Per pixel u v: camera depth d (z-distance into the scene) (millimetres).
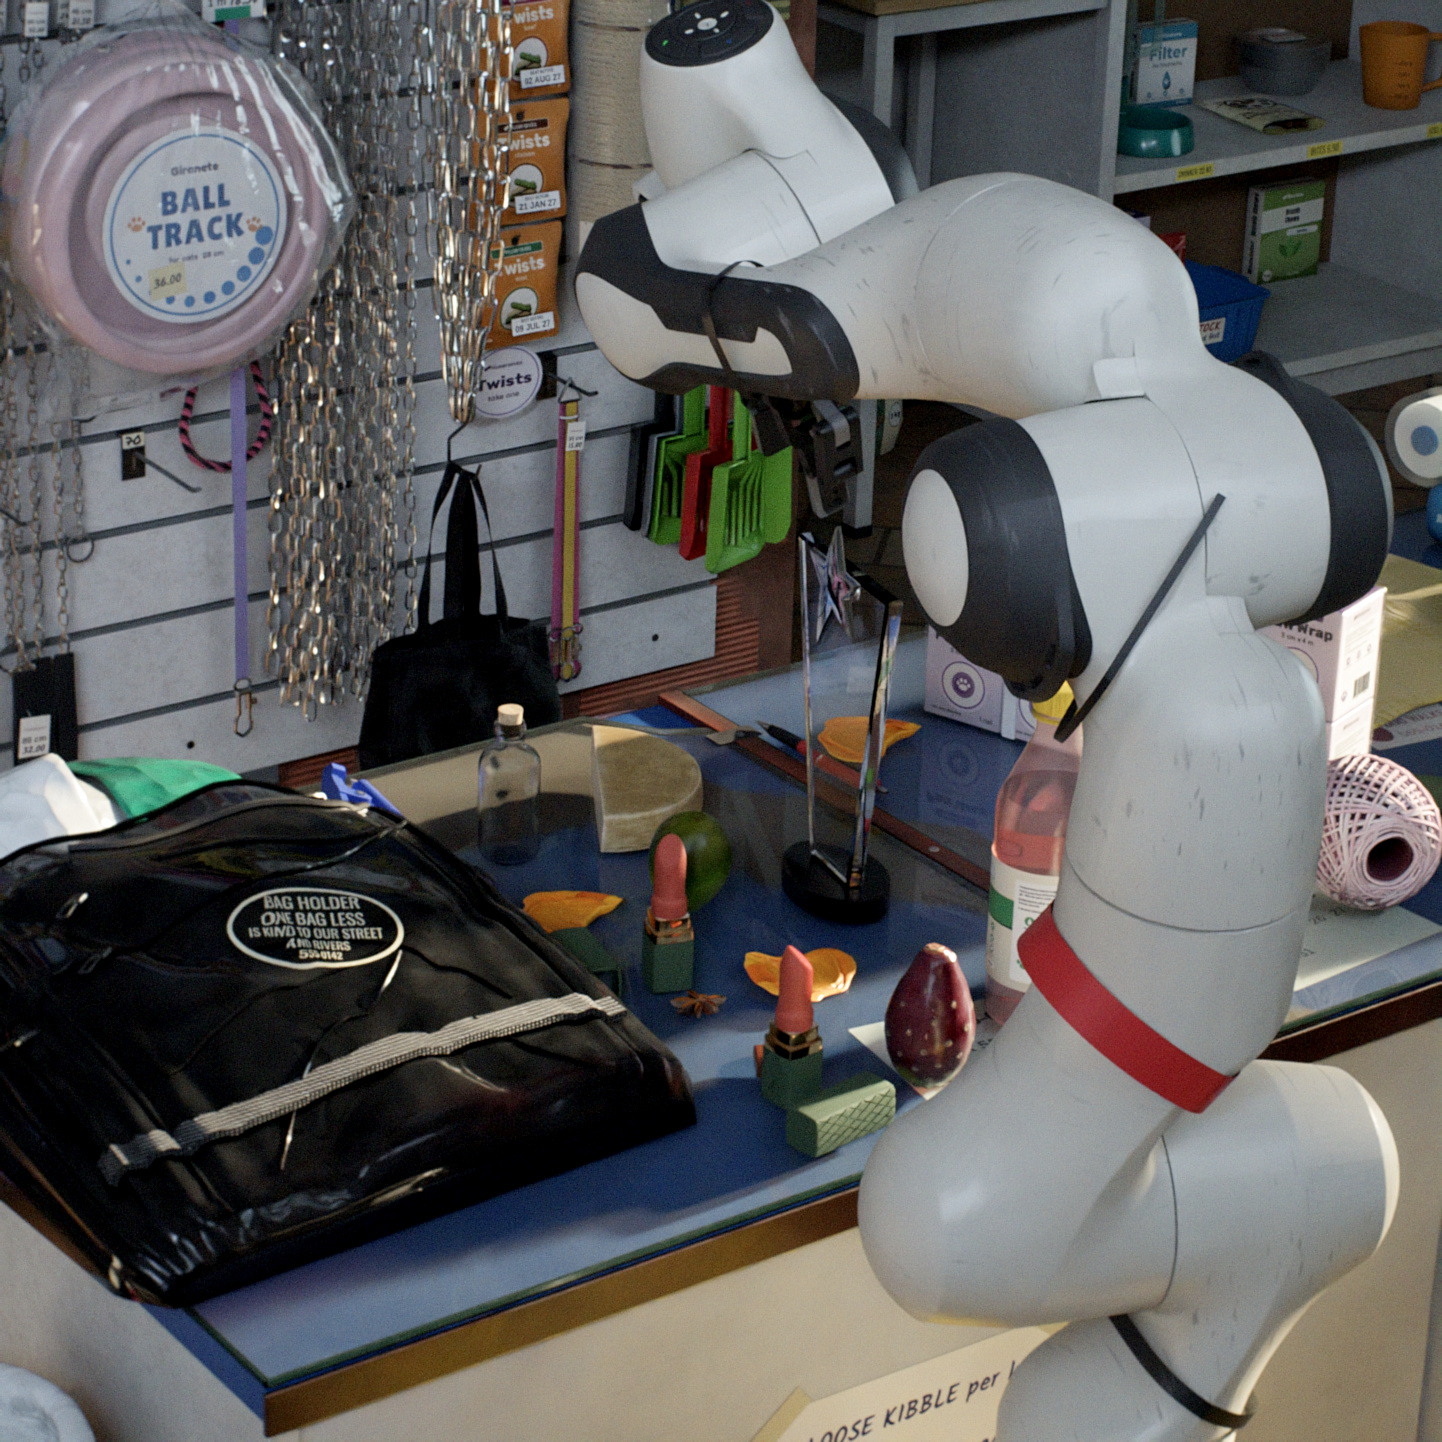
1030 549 1627
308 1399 1944
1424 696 2799
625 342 1974
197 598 3847
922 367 1796
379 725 3855
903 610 5355
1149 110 6030
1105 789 1654
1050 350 1694
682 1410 2123
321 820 2285
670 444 4040
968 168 6019
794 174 1985
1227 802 1629
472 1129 2093
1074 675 1661
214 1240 1998
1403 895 2451
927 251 1769
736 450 3976
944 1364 2243
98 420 3713
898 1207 1740
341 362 3862
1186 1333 1793
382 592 3913
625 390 4092
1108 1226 1736
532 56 3774
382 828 2290
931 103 5986
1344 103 6287
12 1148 2056
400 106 3809
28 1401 2079
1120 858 1655
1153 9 6266
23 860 2215
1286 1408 2459
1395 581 3012
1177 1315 1792
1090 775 1666
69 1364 2129
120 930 2159
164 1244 1988
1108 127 5646
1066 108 5806
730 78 2001
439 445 3968
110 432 3742
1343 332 6332
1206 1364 1791
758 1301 2132
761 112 1998
